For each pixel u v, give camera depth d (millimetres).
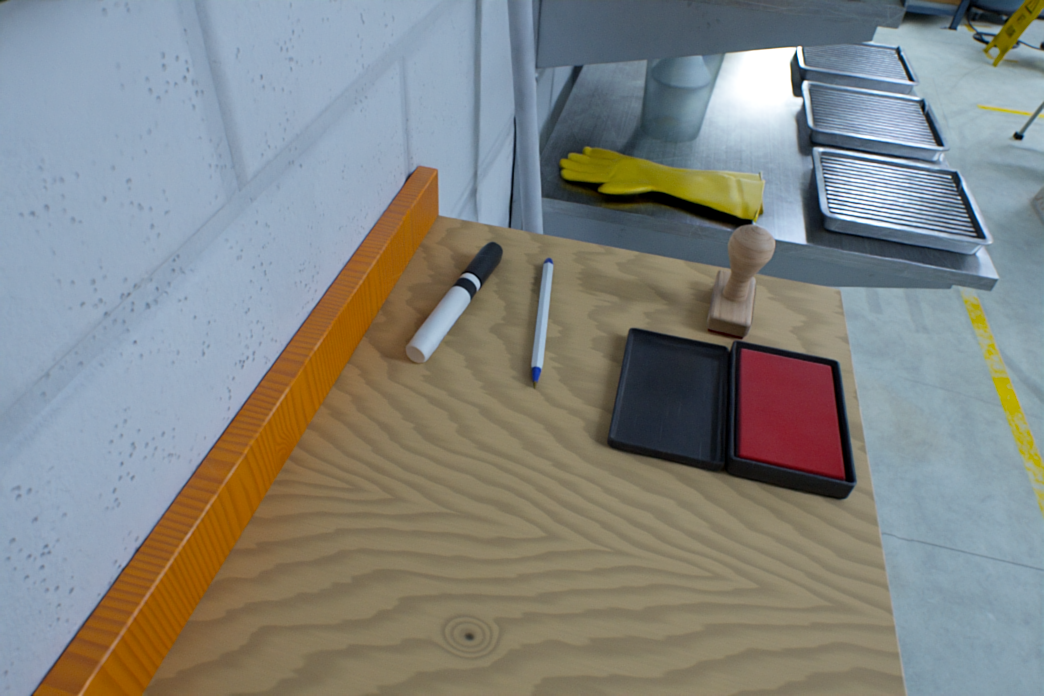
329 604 351
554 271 566
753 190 1011
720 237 969
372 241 504
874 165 1078
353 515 389
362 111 461
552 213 1038
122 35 249
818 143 1173
